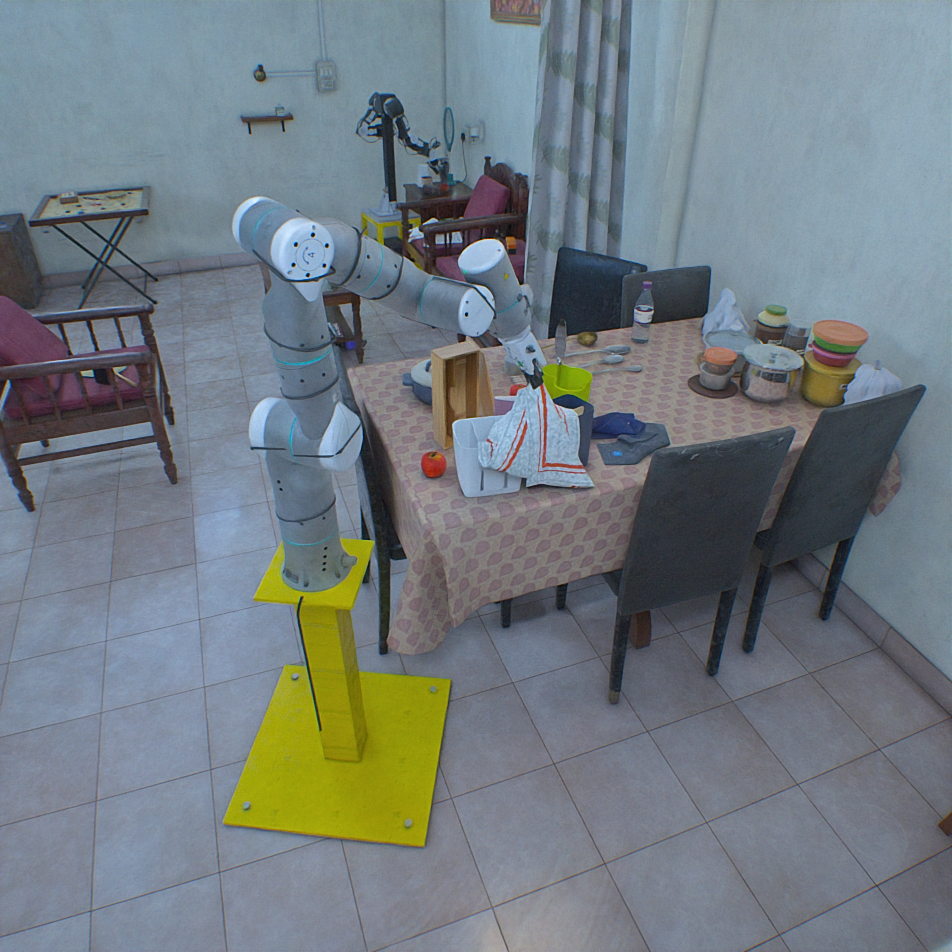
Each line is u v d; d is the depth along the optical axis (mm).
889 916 1638
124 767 1947
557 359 2129
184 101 4740
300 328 1181
